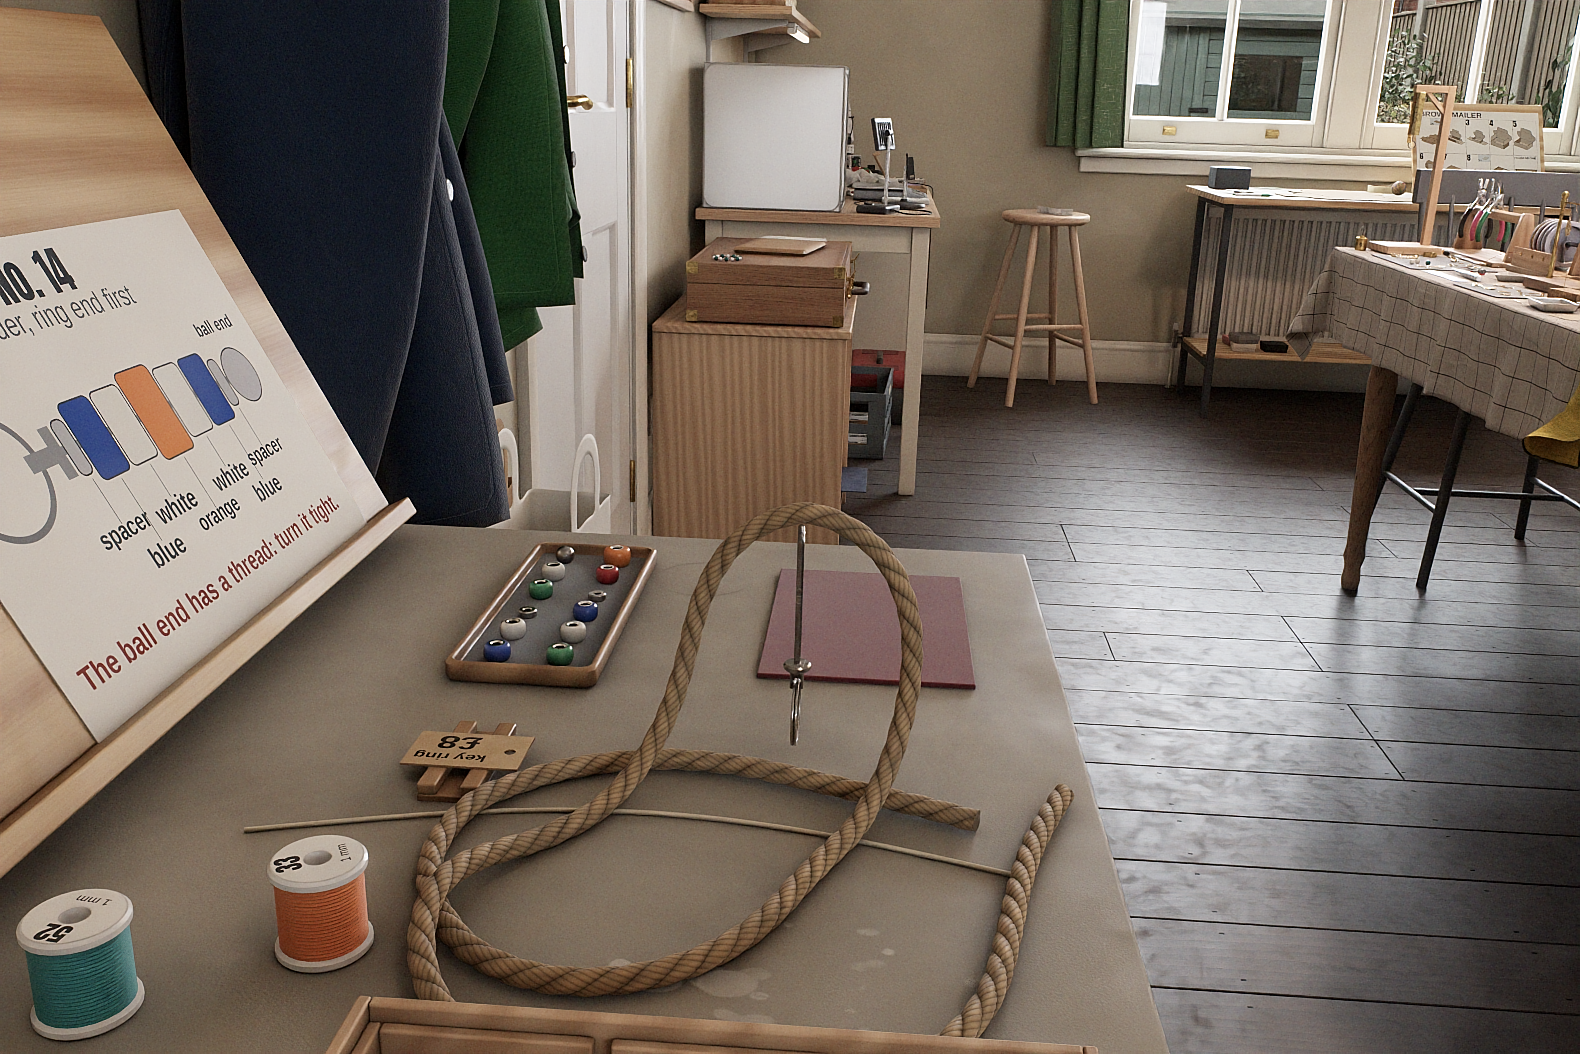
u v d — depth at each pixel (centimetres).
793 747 61.3
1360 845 201.6
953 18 494.9
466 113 126.5
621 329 269.1
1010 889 49.1
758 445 298.4
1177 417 473.4
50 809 49.6
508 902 49.0
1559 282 231.6
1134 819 207.0
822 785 56.6
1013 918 47.3
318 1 89.2
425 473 101.0
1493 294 226.2
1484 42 493.8
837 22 498.1
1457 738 237.0
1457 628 287.5
